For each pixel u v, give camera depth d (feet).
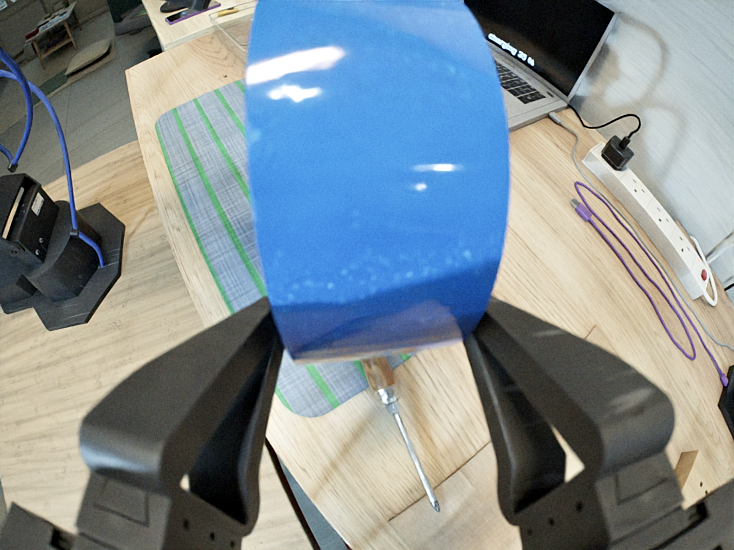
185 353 0.211
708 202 1.246
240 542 0.190
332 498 0.761
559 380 0.175
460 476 0.802
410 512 0.746
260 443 0.260
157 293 1.238
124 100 5.136
